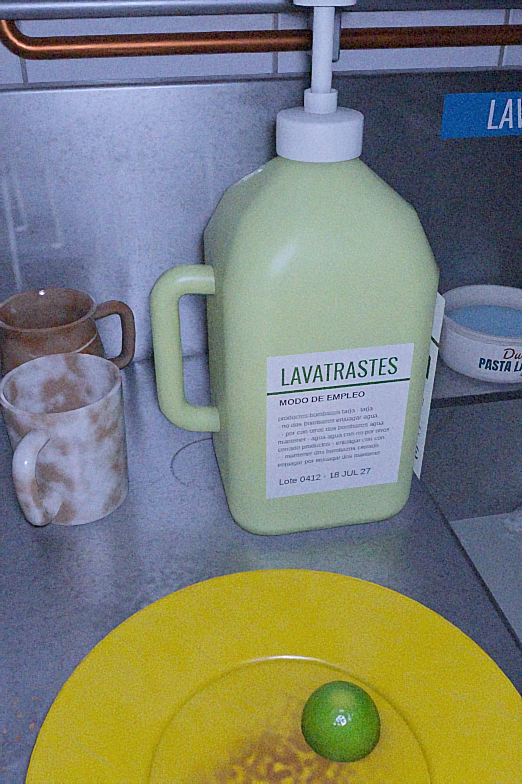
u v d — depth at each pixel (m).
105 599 0.442
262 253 0.386
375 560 0.468
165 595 0.444
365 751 0.340
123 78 0.587
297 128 0.388
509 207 0.678
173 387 0.466
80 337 0.563
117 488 0.500
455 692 0.358
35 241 0.610
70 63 0.574
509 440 0.661
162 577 0.457
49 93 0.554
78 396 0.522
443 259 0.693
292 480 0.454
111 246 0.625
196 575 0.458
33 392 0.506
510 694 0.352
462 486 0.679
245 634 0.394
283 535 0.488
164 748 0.346
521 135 0.643
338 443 0.446
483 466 0.671
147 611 0.397
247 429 0.435
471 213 0.673
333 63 0.612
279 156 0.415
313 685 0.375
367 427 0.444
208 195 0.618
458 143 0.636
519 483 0.691
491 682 0.359
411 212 0.406
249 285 0.389
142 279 0.646
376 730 0.344
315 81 0.390
